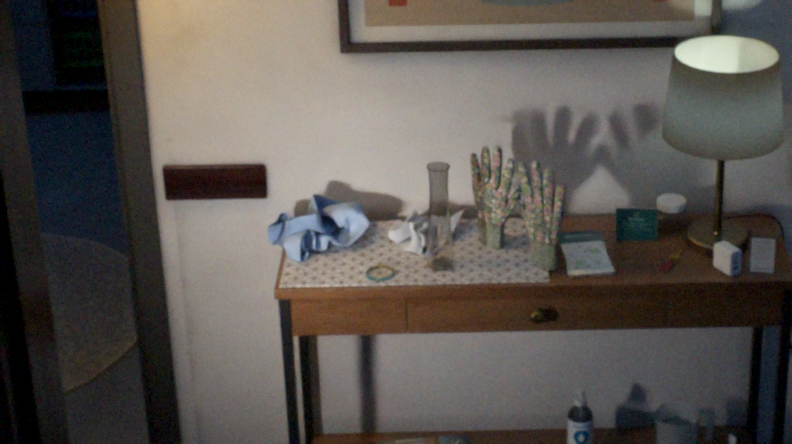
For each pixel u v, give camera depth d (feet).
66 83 21.216
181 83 12.131
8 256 5.310
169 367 13.071
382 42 11.983
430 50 11.975
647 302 11.655
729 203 12.619
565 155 12.427
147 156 12.311
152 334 12.944
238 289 12.852
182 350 13.070
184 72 12.095
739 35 12.054
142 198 12.454
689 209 12.634
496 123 12.309
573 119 12.306
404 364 13.160
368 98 12.207
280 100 12.201
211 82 12.132
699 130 11.346
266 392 13.245
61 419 5.885
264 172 12.394
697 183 12.544
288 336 11.701
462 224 12.434
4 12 5.256
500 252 11.992
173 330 12.993
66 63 21.217
